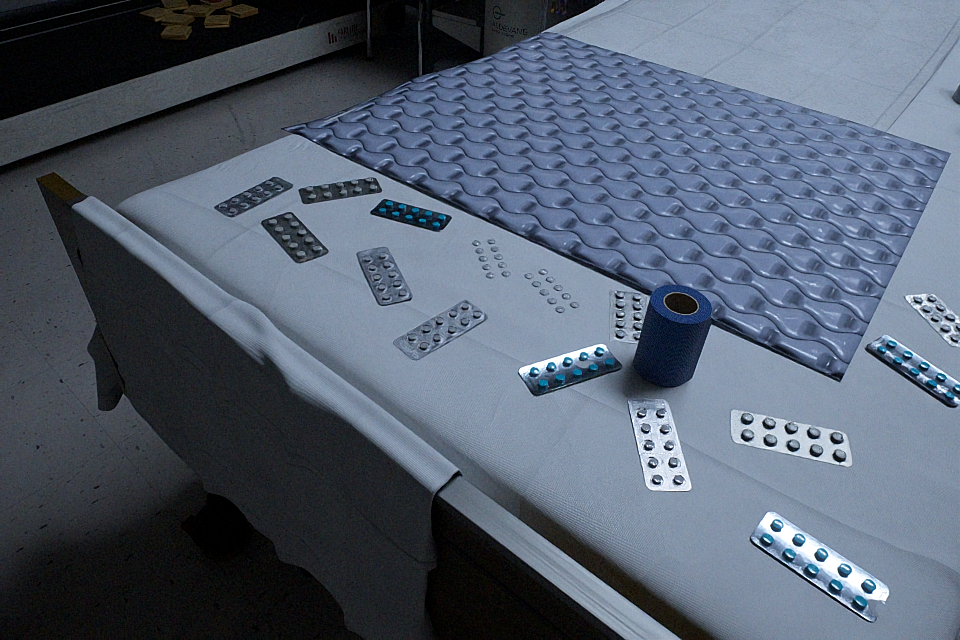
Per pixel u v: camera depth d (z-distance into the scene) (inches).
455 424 22.12
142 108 90.73
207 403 26.14
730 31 51.29
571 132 37.69
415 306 26.36
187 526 46.00
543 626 17.53
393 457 18.27
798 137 38.49
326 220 30.57
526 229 30.42
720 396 23.49
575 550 19.81
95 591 44.36
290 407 20.12
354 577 23.87
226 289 27.68
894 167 36.35
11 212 76.66
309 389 19.82
